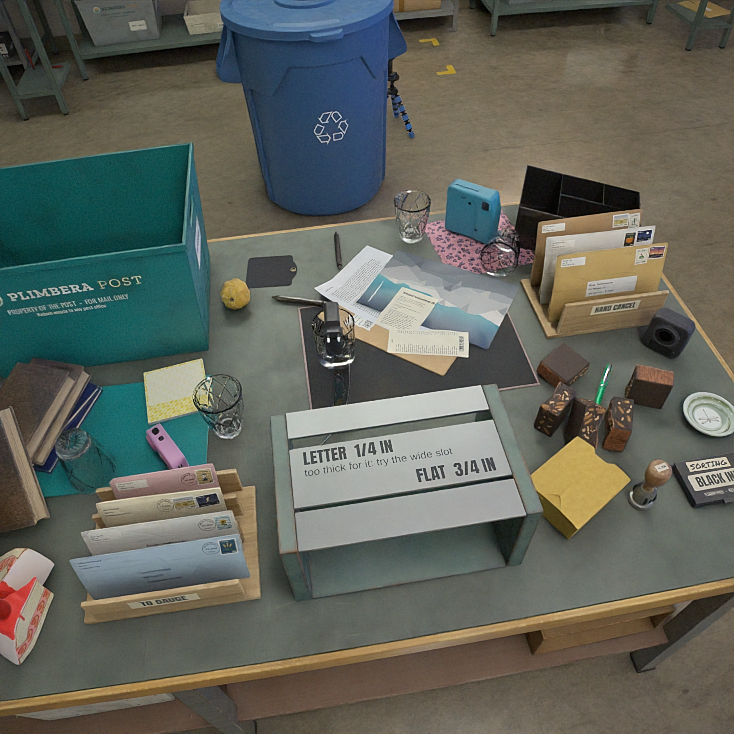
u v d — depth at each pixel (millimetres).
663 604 909
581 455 974
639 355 1190
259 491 1029
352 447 867
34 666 856
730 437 1061
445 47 4007
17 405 1042
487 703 1513
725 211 2768
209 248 1453
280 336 1258
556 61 3823
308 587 870
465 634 868
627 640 1372
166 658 860
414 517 794
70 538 984
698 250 2597
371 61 2361
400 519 793
